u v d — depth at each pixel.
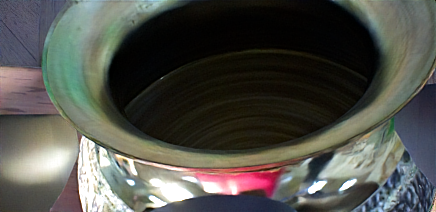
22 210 0.096
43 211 0.104
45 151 0.105
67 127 0.118
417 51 0.110
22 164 0.097
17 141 0.095
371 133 0.126
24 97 0.226
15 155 0.094
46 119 0.106
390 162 0.126
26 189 0.098
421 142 0.104
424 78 0.101
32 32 1.006
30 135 0.100
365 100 0.107
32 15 1.004
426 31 0.113
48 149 0.106
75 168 0.225
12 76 0.226
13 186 0.094
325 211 0.118
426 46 0.109
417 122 0.104
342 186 0.120
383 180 0.123
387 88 0.105
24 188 0.097
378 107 0.099
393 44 0.119
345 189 0.120
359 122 0.097
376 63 0.123
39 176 0.103
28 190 0.098
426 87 0.099
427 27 0.114
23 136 0.097
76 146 0.123
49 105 0.224
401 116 0.114
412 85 0.101
